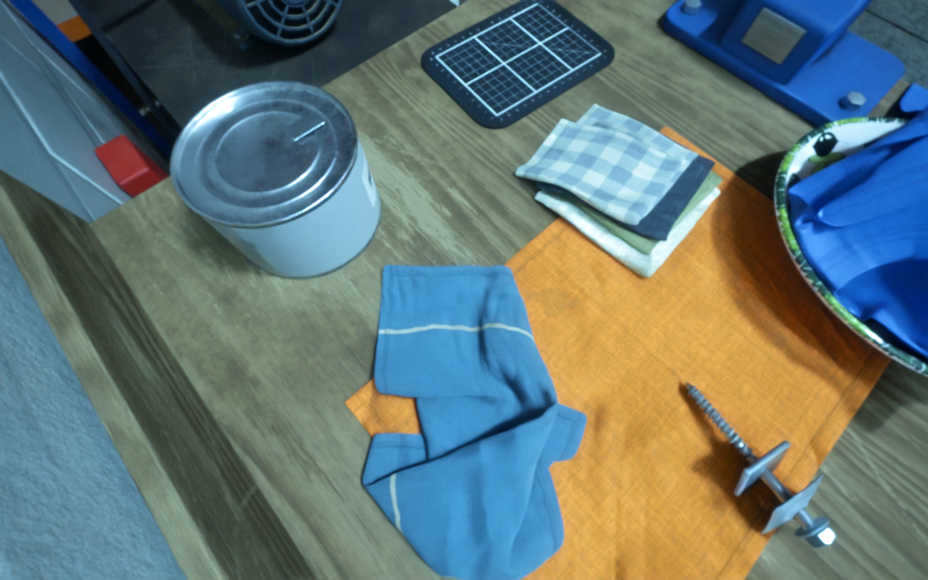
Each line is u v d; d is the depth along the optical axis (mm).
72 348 222
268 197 260
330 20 634
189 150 274
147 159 627
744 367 299
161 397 244
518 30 439
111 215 347
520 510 234
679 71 421
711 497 267
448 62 419
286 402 288
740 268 331
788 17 360
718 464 274
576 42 433
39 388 198
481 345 298
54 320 228
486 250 337
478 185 363
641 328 310
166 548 193
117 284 304
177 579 186
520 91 404
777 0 361
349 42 663
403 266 328
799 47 367
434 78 410
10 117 425
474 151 378
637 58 428
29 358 206
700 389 292
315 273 320
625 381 296
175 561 192
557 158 365
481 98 400
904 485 272
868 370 299
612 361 301
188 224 344
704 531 259
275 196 260
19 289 239
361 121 390
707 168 361
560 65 419
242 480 254
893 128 340
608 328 310
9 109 440
